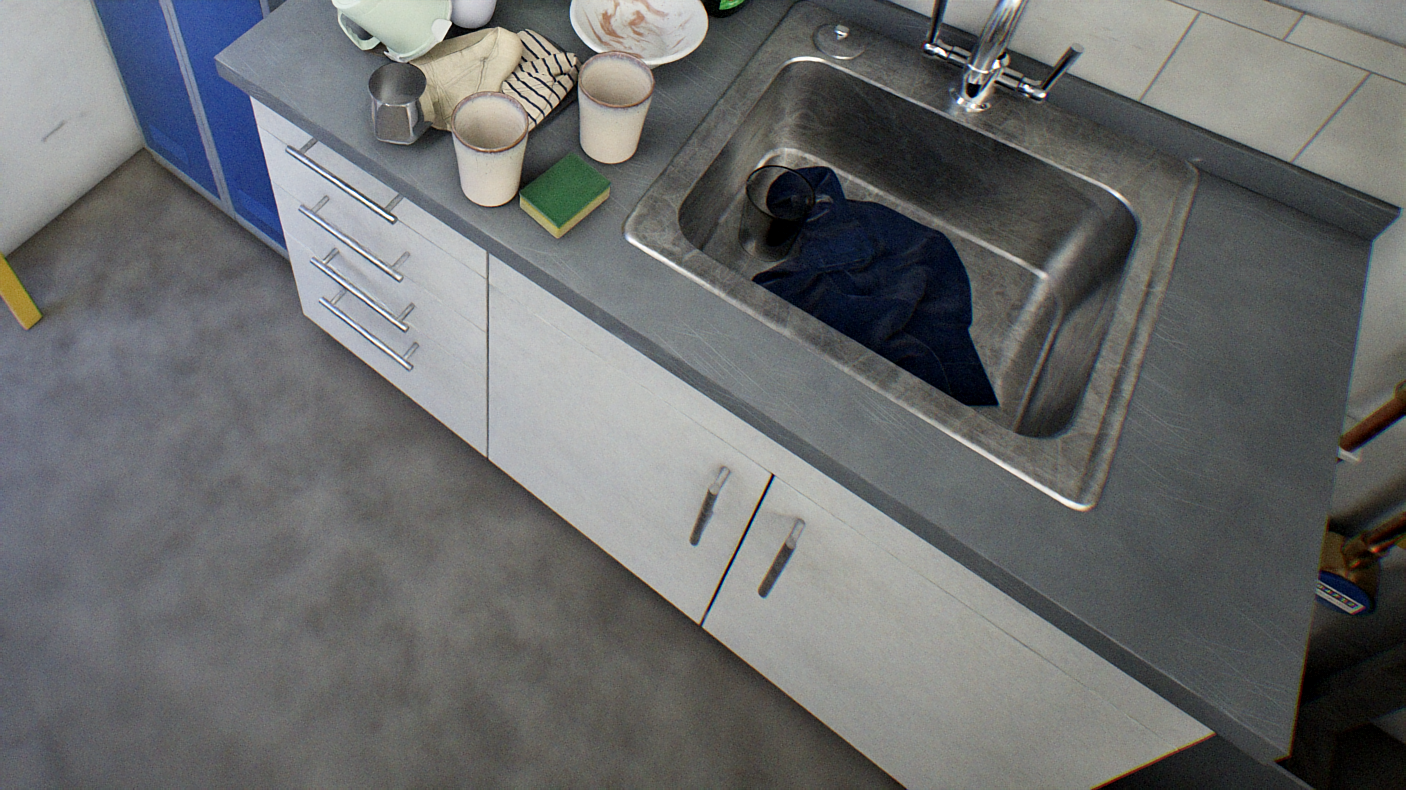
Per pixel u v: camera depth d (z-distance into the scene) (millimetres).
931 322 1208
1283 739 775
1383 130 1026
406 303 1541
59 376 2007
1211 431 948
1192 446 939
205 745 1546
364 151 1249
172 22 1813
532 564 1710
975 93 1230
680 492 1290
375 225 1450
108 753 1545
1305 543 874
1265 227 1106
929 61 1308
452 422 1709
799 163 1409
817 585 1191
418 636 1639
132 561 1746
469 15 1371
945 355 1187
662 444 1248
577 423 1378
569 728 1538
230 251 2202
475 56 1320
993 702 1081
